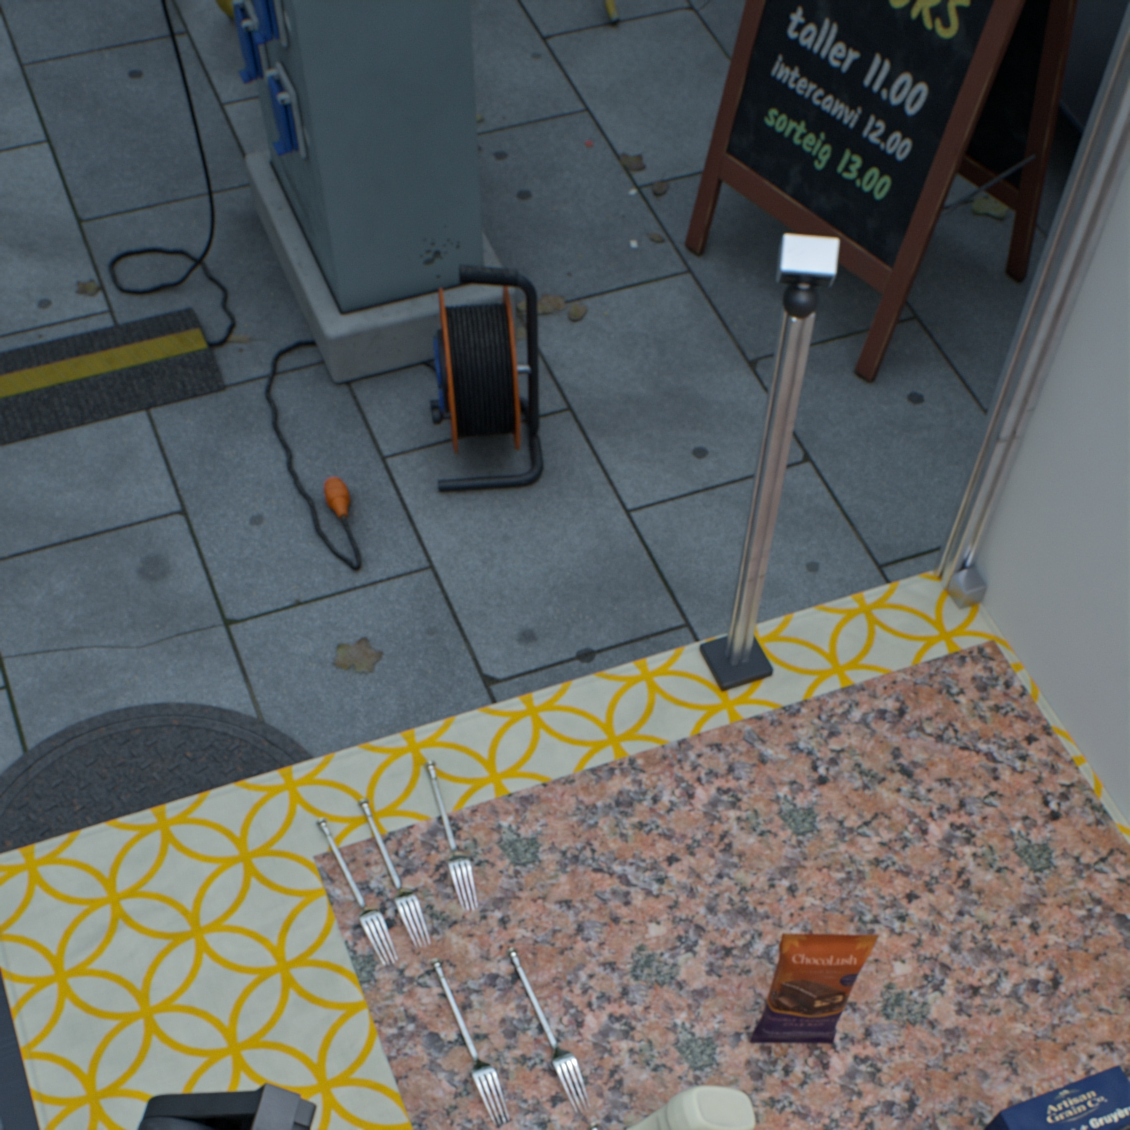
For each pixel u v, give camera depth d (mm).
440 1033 1234
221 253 2929
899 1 2406
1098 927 1303
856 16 2473
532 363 2535
